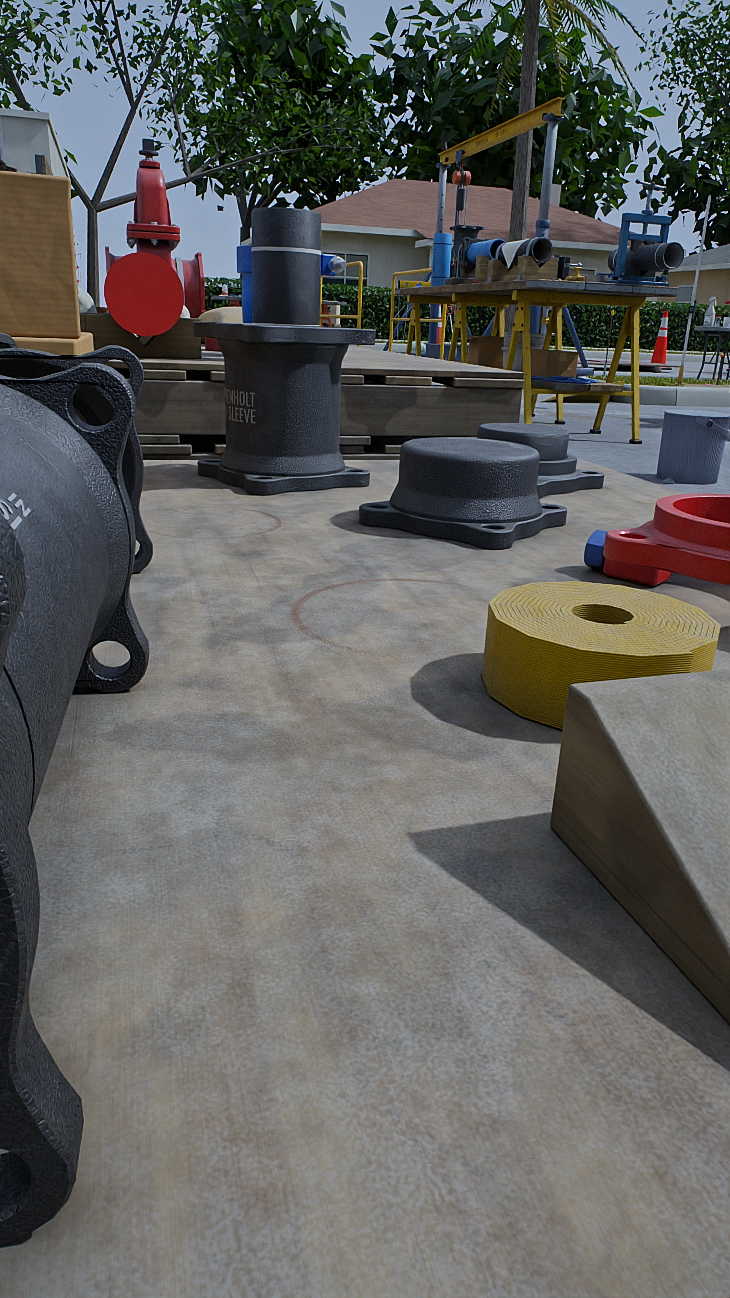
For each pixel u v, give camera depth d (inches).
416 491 34.36
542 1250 7.91
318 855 13.57
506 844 14.08
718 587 28.95
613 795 12.63
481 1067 9.83
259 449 41.38
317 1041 10.09
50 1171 7.51
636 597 20.86
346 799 15.19
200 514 36.12
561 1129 9.11
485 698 19.55
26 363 25.30
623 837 12.46
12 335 34.38
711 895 10.96
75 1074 9.51
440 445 35.17
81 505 15.22
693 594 28.05
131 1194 8.25
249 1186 8.37
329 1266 7.70
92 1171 8.45
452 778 16.05
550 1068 9.86
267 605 25.16
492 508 33.50
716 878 11.16
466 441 36.72
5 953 6.64
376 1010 10.58
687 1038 10.36
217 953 11.40
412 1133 9.00
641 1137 9.06
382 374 60.36
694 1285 7.68
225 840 13.85
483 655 22.09
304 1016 10.44
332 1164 8.63
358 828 14.34
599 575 29.75
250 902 12.42
